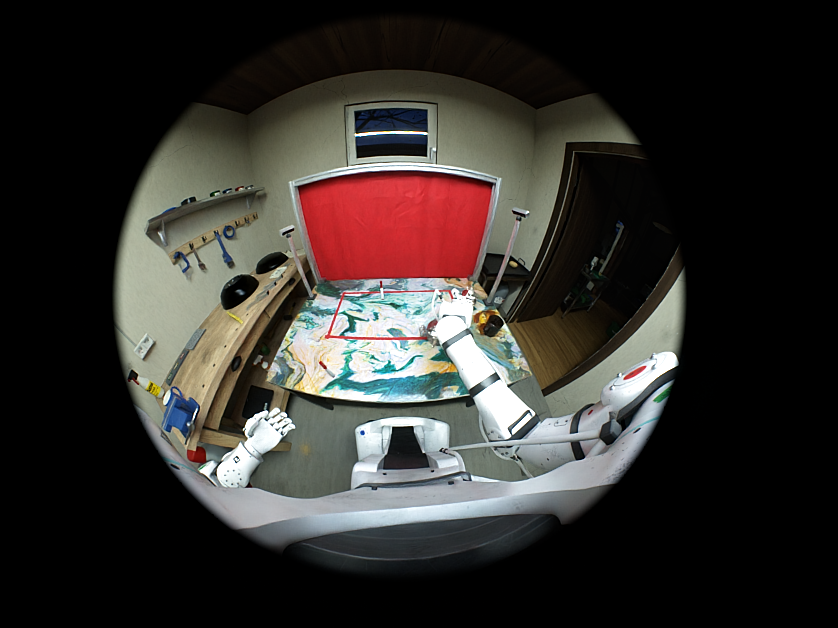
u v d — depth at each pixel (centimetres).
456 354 32.7
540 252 103.4
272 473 38.9
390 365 56.2
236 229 78.3
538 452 8.3
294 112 48.2
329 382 48.9
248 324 56.7
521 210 46.1
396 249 92.1
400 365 56.2
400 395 46.5
